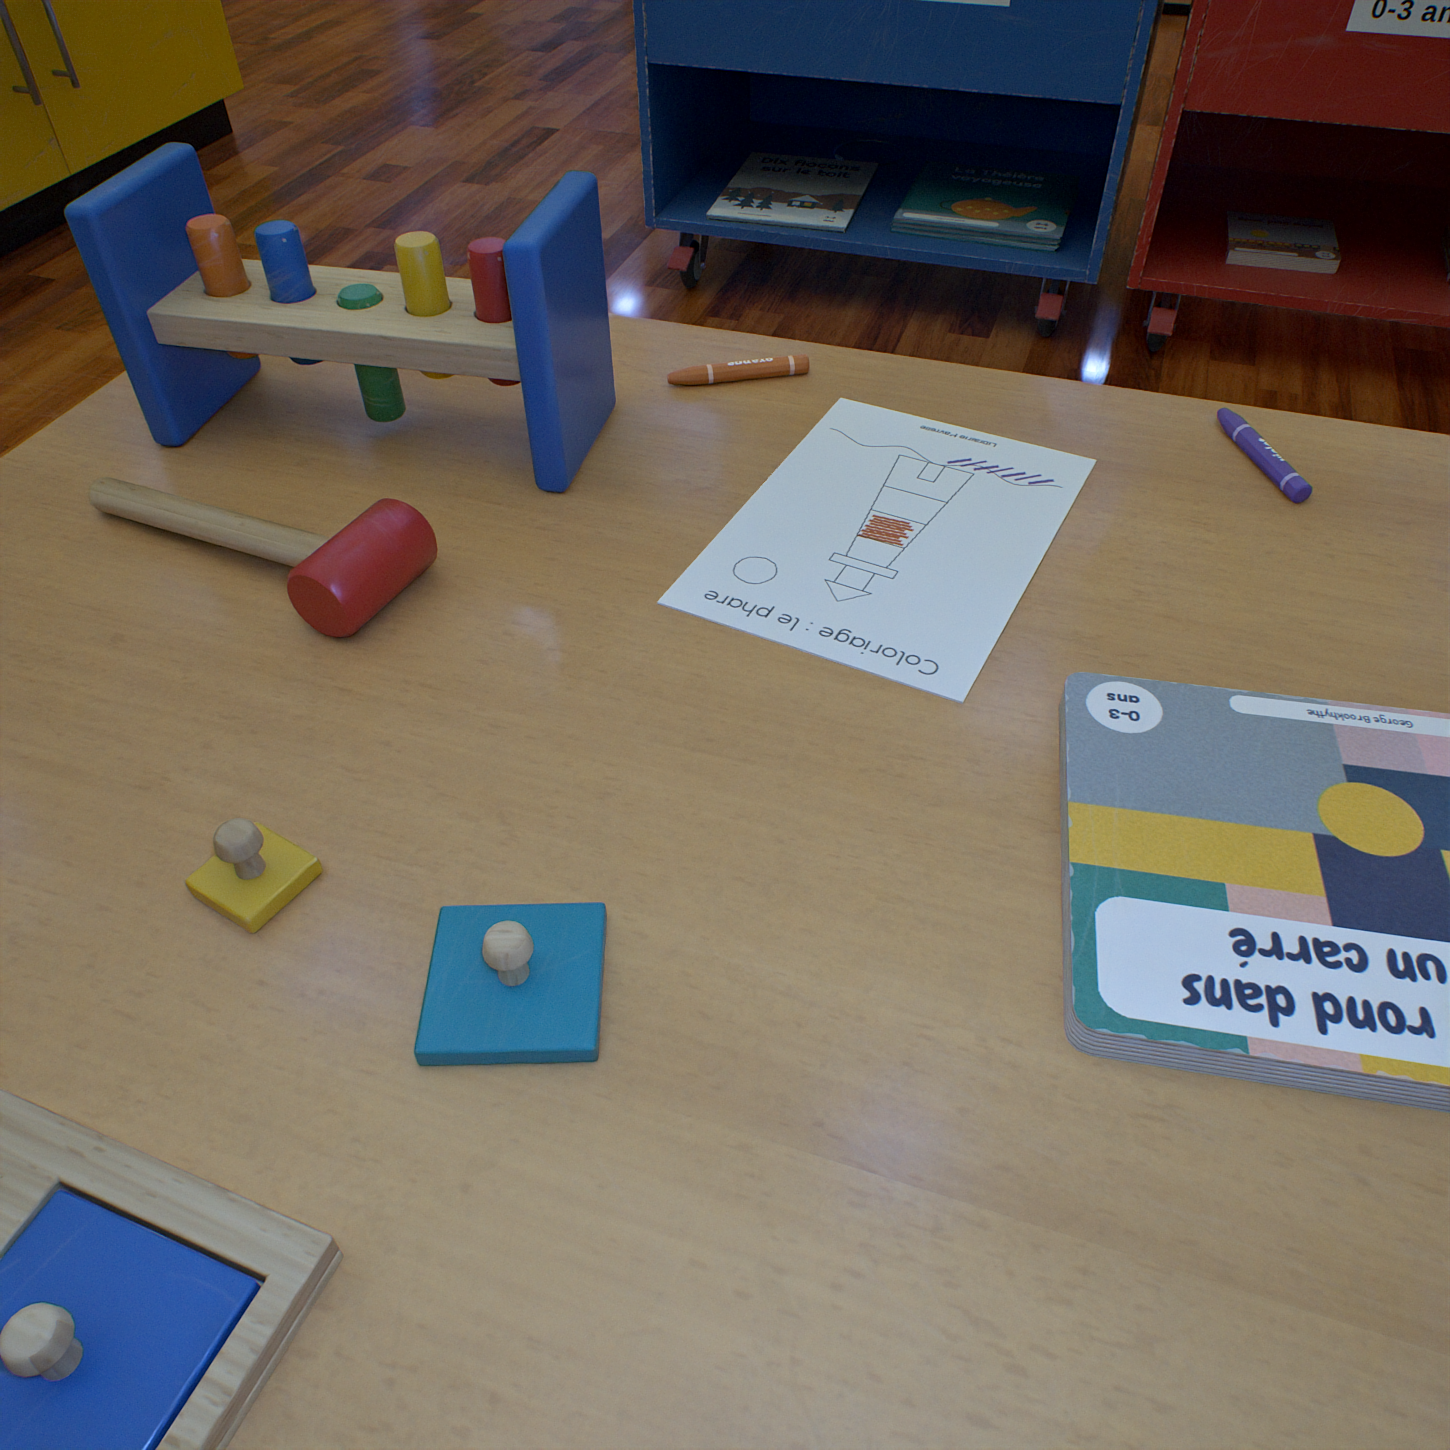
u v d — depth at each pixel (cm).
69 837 44.8
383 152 242.3
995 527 58.2
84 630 53.6
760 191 189.5
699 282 196.0
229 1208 33.1
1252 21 142.7
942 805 45.3
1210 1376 30.9
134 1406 29.5
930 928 41.2
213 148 245.4
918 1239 33.6
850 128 212.1
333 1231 34.0
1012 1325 31.9
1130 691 47.6
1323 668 50.6
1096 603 54.0
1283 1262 33.0
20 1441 29.0
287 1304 31.2
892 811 45.1
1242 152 194.5
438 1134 36.0
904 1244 33.5
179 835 44.8
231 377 67.9
